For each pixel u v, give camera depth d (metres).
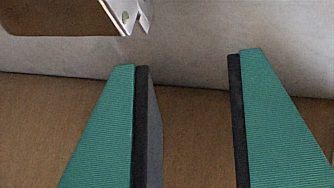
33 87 0.437
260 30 0.366
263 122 0.131
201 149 0.399
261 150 0.127
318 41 0.363
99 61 0.418
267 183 0.122
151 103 0.143
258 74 0.138
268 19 0.358
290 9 0.349
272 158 0.125
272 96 0.134
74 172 0.130
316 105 0.397
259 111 0.132
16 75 0.443
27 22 0.342
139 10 0.342
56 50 0.418
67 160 0.412
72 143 0.416
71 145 0.416
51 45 0.415
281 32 0.363
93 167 0.130
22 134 0.425
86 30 0.337
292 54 0.375
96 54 0.413
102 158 0.131
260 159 0.126
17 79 0.442
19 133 0.426
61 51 0.418
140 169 0.130
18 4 0.332
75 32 0.340
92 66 0.423
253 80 0.137
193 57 0.395
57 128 0.422
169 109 0.413
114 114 0.137
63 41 0.409
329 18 0.348
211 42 0.382
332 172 0.122
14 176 0.415
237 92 0.137
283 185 0.122
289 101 0.133
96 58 0.416
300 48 0.370
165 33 0.384
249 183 0.125
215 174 0.391
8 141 0.425
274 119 0.131
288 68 0.385
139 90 0.141
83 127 0.419
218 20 0.366
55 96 0.431
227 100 0.408
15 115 0.431
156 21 0.378
